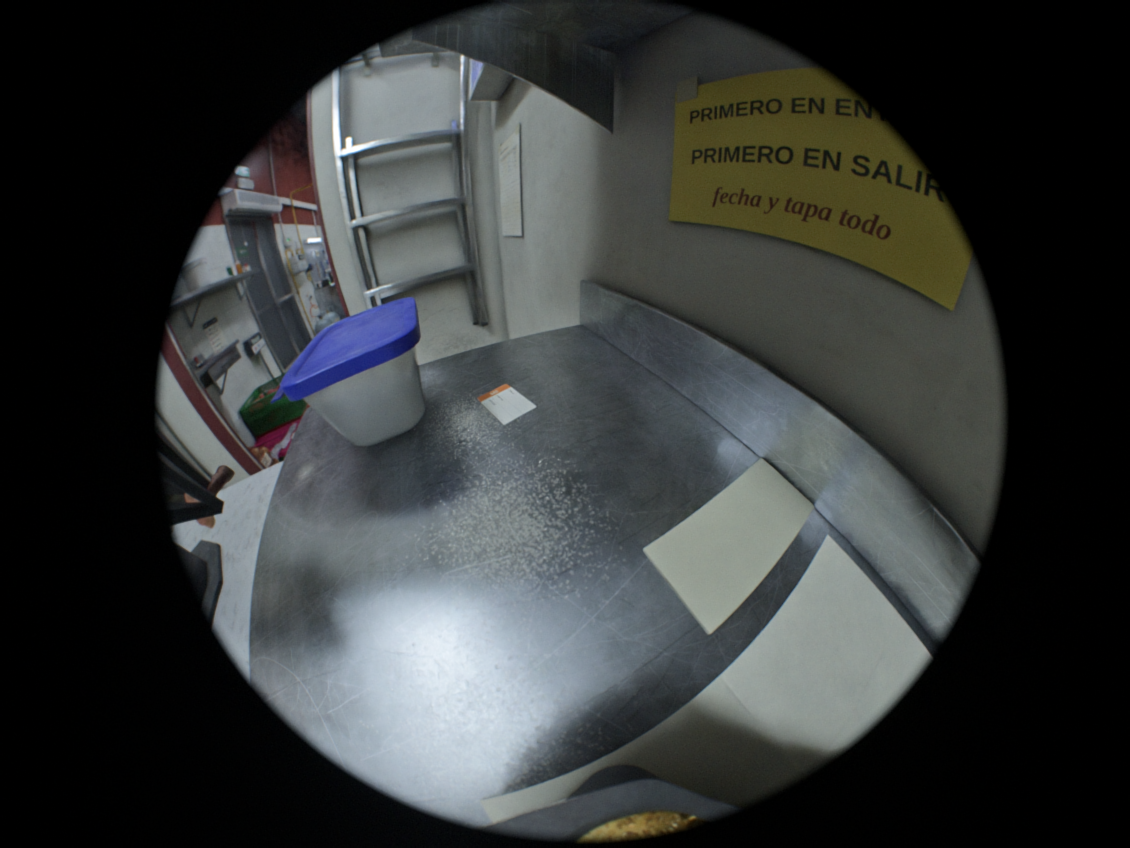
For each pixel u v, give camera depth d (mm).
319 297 2460
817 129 62
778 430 186
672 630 113
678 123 142
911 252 57
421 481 188
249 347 1076
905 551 85
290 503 149
